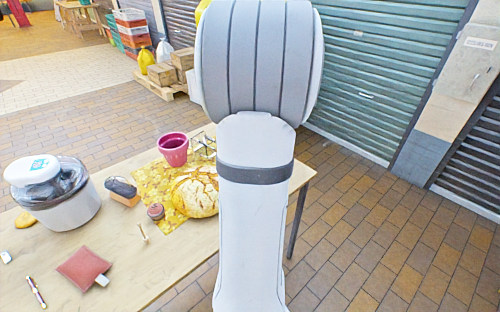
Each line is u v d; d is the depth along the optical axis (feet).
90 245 2.694
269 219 0.704
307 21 0.503
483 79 4.765
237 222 0.712
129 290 2.324
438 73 5.547
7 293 2.292
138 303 2.235
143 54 12.149
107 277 2.420
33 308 2.195
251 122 0.580
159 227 2.880
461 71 4.964
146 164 3.776
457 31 5.005
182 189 3.061
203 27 0.541
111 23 16.288
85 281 2.302
